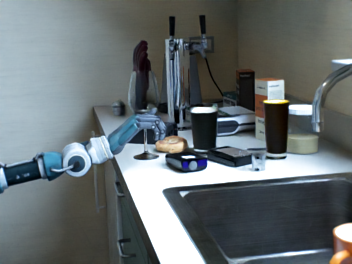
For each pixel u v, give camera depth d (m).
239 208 1.407
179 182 1.463
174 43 1.963
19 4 2.536
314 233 1.445
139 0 2.618
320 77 1.901
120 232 2.179
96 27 2.606
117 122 2.255
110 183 2.366
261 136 1.878
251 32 2.532
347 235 0.864
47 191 2.690
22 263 2.726
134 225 1.749
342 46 1.742
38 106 2.621
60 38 2.588
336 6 1.761
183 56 2.044
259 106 1.870
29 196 2.680
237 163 1.574
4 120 2.606
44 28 2.570
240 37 2.686
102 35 2.616
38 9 2.552
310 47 1.960
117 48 2.637
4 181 1.508
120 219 2.170
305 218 1.437
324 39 1.854
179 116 2.076
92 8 2.590
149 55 2.666
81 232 2.749
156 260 1.042
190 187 1.409
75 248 2.757
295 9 2.059
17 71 2.581
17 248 2.711
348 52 1.709
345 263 0.810
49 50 2.589
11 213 2.679
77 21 2.588
